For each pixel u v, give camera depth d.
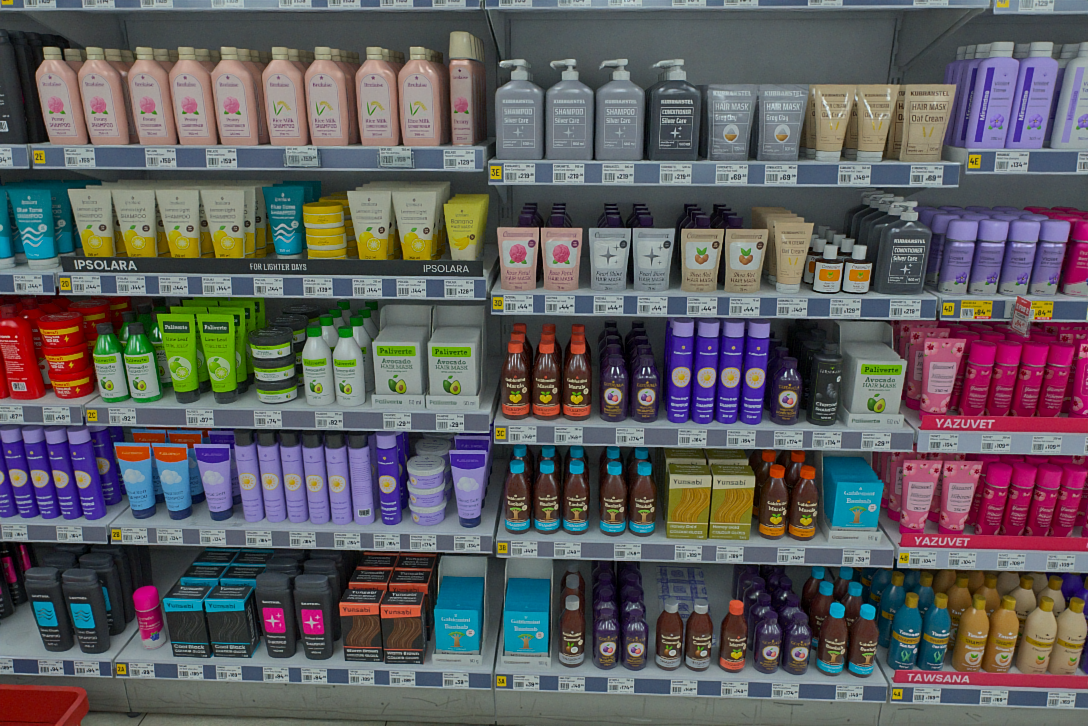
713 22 1.779
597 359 1.971
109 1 1.447
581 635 1.809
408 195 1.609
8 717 1.825
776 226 1.575
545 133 1.641
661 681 1.804
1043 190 1.868
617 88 1.482
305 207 1.611
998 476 1.735
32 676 1.913
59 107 1.537
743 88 1.490
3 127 1.554
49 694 1.806
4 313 1.698
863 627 1.770
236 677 1.849
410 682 1.831
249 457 1.788
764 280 1.710
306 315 1.874
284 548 1.921
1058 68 1.494
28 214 1.634
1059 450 1.655
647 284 1.607
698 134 1.511
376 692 1.883
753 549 1.770
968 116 1.526
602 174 1.511
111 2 1.447
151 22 1.832
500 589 2.121
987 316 1.567
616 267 1.598
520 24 1.798
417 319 1.824
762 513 1.783
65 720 1.718
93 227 1.640
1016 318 1.545
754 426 1.687
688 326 1.631
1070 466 1.746
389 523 1.825
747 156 1.530
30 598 1.836
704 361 1.650
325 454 1.852
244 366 1.786
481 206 1.662
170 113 1.545
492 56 1.824
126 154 1.540
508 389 1.694
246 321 1.808
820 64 1.798
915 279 1.577
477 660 1.832
